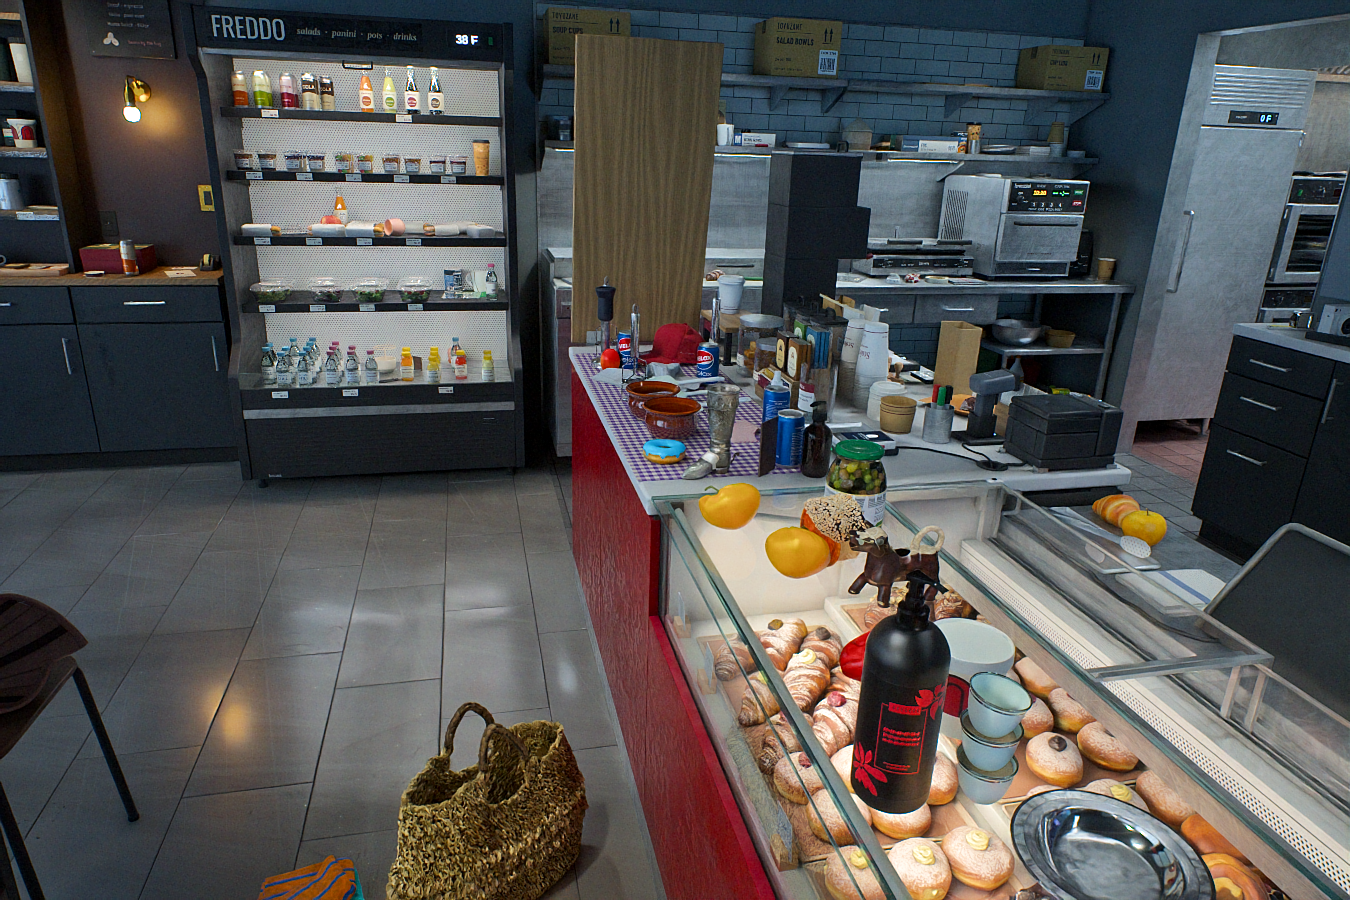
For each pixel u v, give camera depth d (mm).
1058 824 896
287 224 4169
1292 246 5079
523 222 4519
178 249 4190
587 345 2995
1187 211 4494
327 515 3712
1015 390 2092
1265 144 4494
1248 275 4735
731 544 1785
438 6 4113
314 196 4156
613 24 4043
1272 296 4913
